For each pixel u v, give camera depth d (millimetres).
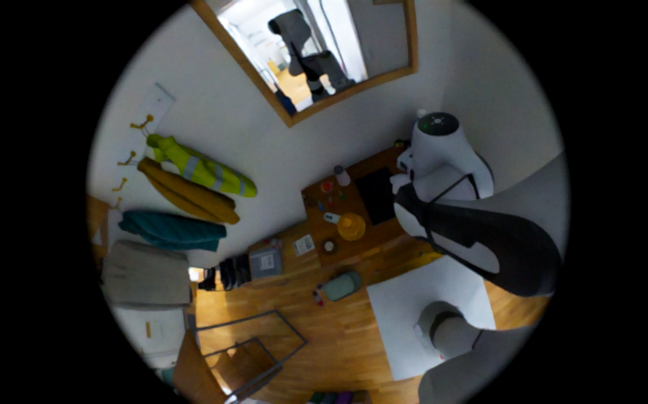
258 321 1371
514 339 77
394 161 646
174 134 312
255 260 1065
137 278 476
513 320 510
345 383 834
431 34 251
